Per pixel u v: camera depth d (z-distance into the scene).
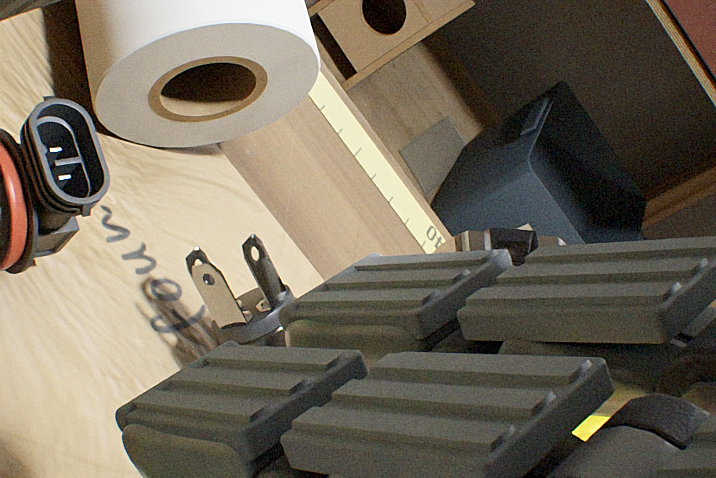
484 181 1.703
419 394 0.108
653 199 2.098
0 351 0.244
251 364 0.136
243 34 0.272
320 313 0.148
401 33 1.676
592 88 2.137
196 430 0.123
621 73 2.103
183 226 0.308
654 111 2.115
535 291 0.124
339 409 0.111
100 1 0.278
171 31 0.264
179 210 0.310
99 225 0.284
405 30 1.672
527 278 0.130
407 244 0.393
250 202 0.335
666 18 1.426
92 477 0.248
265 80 0.294
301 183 0.361
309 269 0.343
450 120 2.016
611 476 0.091
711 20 1.397
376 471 0.102
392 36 1.684
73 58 0.304
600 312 0.114
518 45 2.149
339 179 0.379
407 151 1.846
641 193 1.956
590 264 0.126
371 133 0.408
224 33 0.270
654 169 2.168
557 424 0.097
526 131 1.727
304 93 0.306
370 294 0.145
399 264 0.154
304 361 0.129
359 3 1.687
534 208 1.669
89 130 0.234
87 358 0.262
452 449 0.096
